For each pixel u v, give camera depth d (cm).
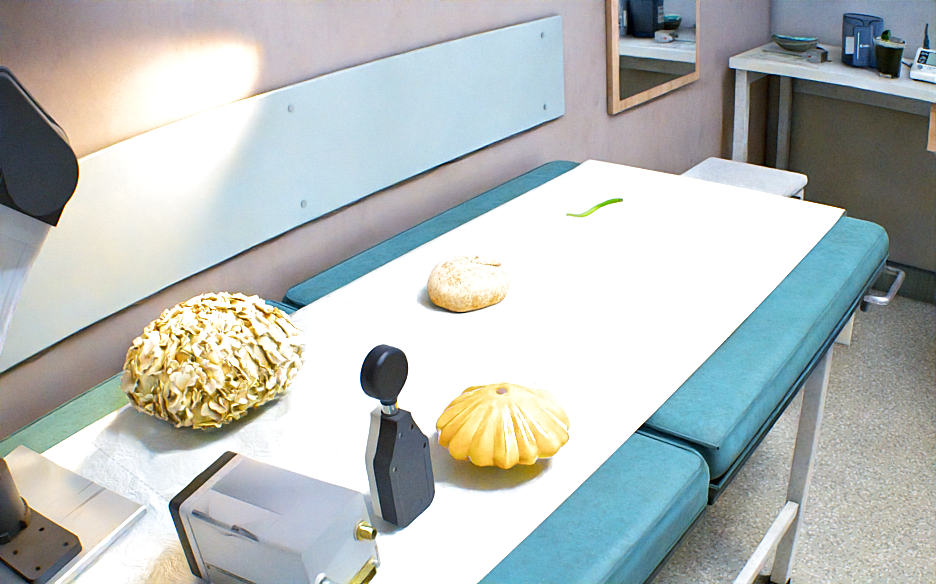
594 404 87.5
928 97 189.4
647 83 190.2
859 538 163.5
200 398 80.2
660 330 100.5
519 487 76.2
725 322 101.5
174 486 77.5
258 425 86.4
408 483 70.8
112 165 92.3
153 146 96.4
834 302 106.8
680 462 78.2
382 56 125.2
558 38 158.7
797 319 101.7
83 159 88.8
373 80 123.6
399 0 124.7
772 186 194.2
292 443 83.5
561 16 157.7
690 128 218.2
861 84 199.3
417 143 135.1
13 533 67.0
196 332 84.0
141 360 82.4
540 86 158.0
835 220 129.0
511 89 151.1
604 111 181.2
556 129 168.1
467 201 144.6
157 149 97.0
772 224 128.4
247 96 107.4
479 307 106.7
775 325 100.6
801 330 99.9
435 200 144.1
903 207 247.7
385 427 68.5
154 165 97.3
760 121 259.3
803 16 241.9
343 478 78.3
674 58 198.1
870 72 205.3
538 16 153.8
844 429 197.4
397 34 126.4
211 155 103.9
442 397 89.9
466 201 144.5
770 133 265.8
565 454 80.3
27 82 80.5
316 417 87.5
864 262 118.0
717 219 130.8
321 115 117.3
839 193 259.6
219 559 62.9
